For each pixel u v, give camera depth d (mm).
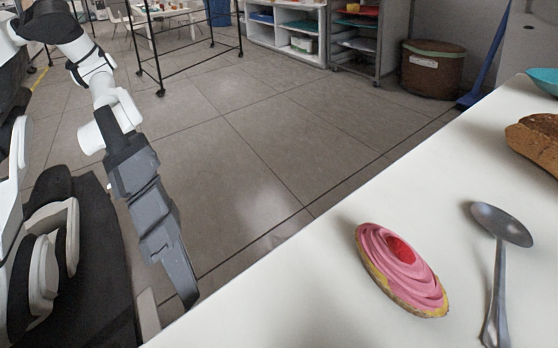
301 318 189
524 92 455
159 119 1373
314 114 1283
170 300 591
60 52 3083
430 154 333
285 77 1757
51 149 1200
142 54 2660
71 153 1157
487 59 1123
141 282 632
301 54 2037
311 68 1871
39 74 2323
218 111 1399
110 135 316
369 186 294
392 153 976
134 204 266
